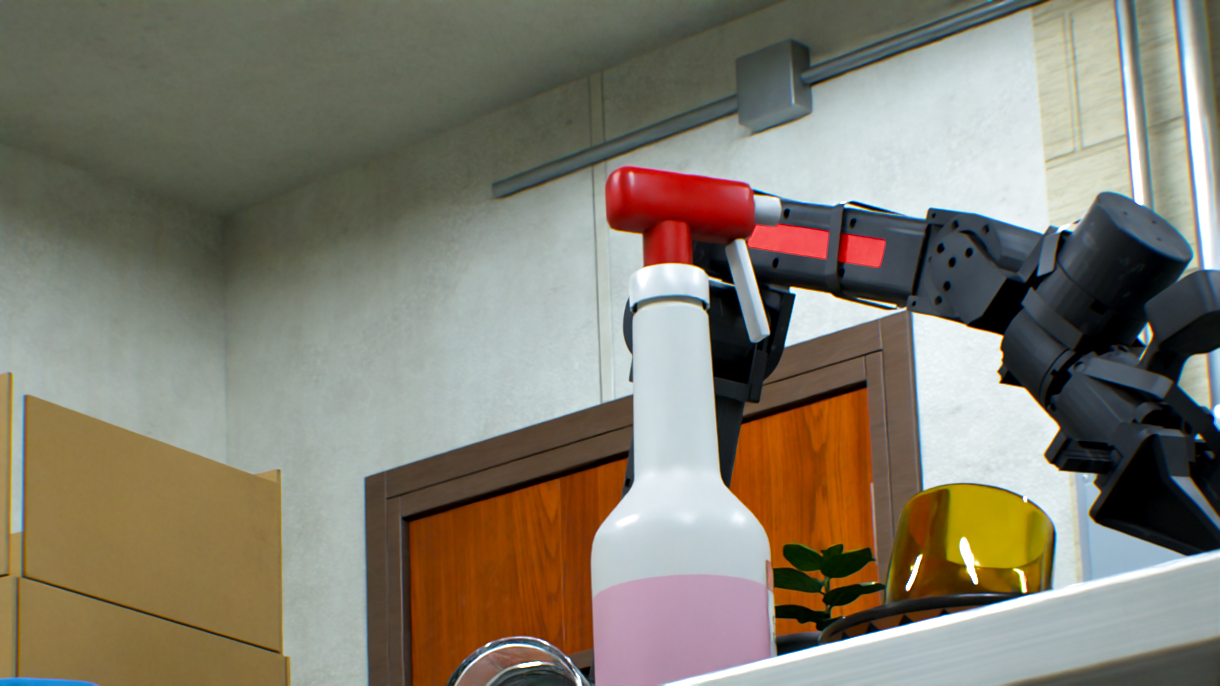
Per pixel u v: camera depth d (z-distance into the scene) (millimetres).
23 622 2052
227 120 5256
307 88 5153
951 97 4684
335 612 5296
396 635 5182
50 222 5350
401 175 5378
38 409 2098
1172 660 1338
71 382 5315
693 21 4974
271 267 5540
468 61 5081
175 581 2177
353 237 5425
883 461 4633
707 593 1612
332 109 5232
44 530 2083
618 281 5031
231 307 5587
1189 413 1869
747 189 1716
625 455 4965
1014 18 4637
